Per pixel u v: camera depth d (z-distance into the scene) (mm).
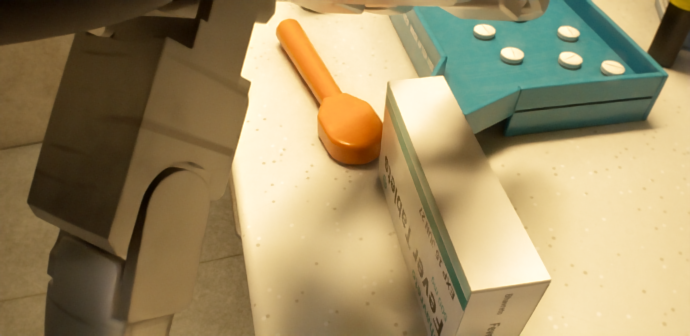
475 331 160
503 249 151
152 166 81
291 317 198
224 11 87
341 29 352
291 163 258
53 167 87
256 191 245
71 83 89
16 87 1437
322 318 198
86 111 85
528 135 275
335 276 211
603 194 245
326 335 193
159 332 92
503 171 255
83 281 87
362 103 269
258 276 211
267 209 237
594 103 266
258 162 259
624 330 195
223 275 1256
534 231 229
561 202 241
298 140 271
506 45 301
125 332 84
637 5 385
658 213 237
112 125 81
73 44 90
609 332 194
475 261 148
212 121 90
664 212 237
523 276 144
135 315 84
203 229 94
